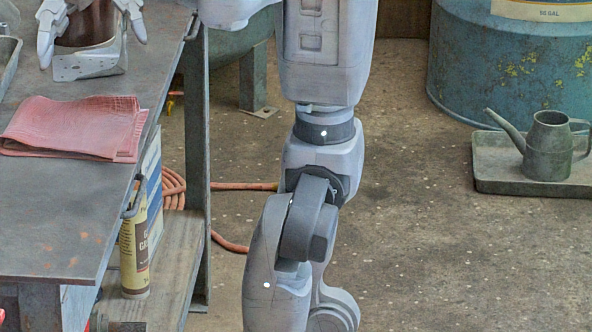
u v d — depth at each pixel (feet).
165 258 9.950
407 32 14.924
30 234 5.833
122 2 6.503
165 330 9.224
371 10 7.204
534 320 10.674
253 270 7.456
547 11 12.591
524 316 10.717
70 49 7.364
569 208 12.075
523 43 12.762
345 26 6.986
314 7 7.016
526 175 12.485
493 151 12.905
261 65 13.315
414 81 14.122
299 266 7.598
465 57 13.116
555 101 12.977
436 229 11.757
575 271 11.250
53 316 5.809
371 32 7.367
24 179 6.215
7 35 7.344
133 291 9.477
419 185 12.370
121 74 7.121
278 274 7.474
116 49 7.278
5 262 5.653
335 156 7.435
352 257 11.377
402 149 12.921
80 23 7.322
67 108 6.738
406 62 14.495
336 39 7.043
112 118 6.651
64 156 6.381
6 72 6.769
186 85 10.100
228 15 6.183
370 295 10.925
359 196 12.195
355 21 6.986
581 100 13.019
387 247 11.511
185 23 7.667
